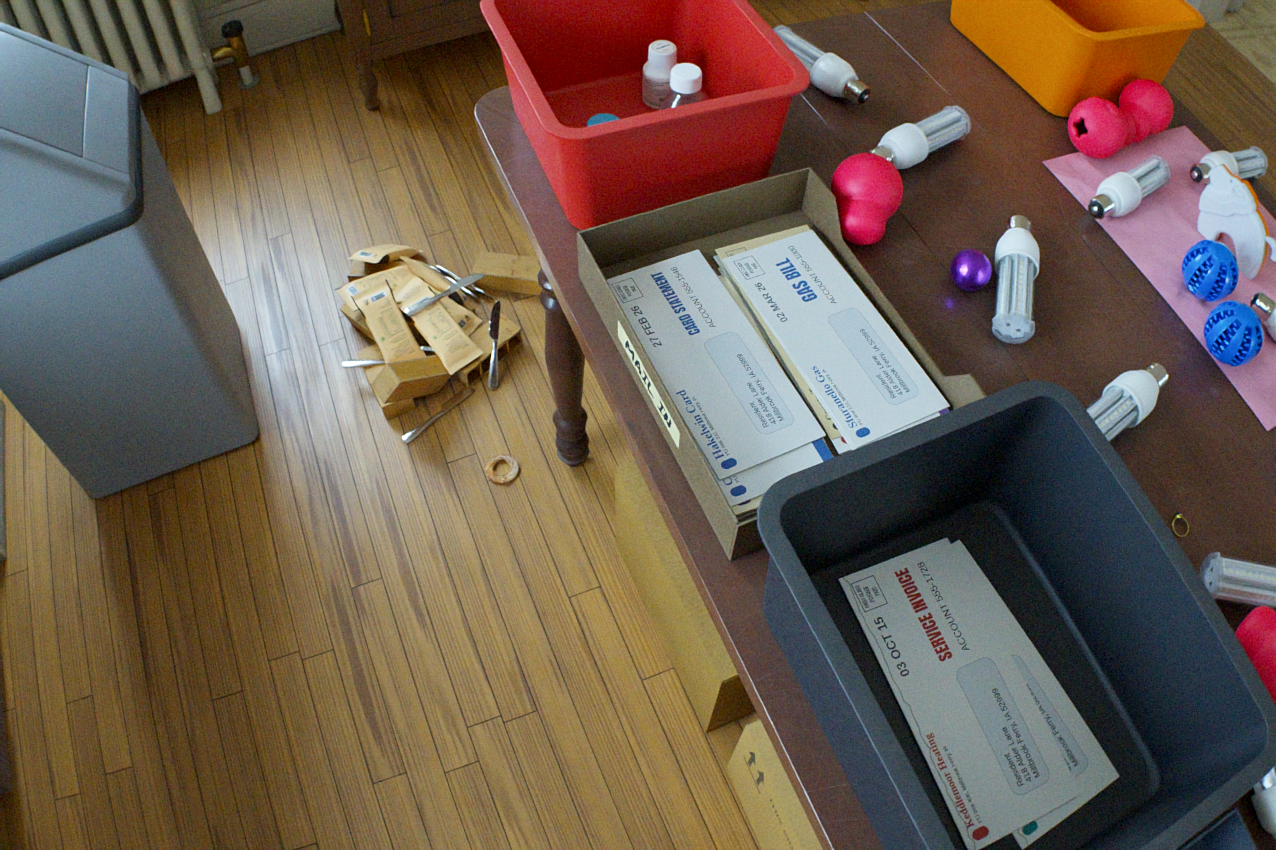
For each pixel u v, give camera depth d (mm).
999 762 651
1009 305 872
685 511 781
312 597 1542
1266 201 1025
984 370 863
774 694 694
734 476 781
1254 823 612
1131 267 944
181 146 2209
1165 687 618
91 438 1495
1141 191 968
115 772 1355
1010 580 738
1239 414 837
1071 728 664
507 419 1742
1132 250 957
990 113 1085
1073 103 1062
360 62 2116
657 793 1370
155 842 1296
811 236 932
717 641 1236
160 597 1534
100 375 1396
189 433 1600
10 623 1491
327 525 1618
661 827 1341
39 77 1143
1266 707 523
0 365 1275
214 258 1980
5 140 1018
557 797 1366
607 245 900
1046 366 866
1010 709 673
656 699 1453
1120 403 793
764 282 897
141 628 1500
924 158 1005
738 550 743
